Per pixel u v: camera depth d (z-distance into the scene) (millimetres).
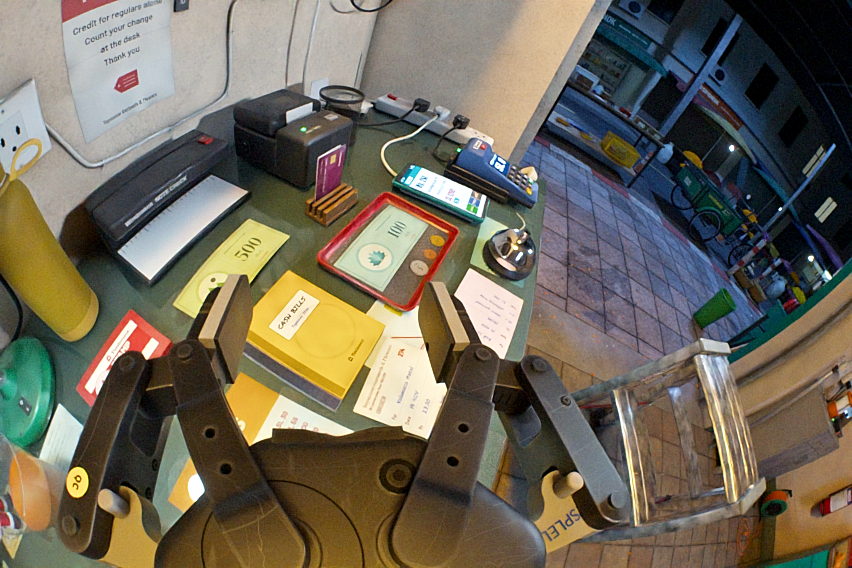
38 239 110
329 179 381
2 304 110
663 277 2295
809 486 736
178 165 269
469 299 389
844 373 569
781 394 928
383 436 65
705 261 3188
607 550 836
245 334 102
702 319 2027
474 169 536
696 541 886
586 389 733
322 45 512
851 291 565
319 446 59
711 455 1275
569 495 63
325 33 492
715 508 340
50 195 158
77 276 175
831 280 735
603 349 1500
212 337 74
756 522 986
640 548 851
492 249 433
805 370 797
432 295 116
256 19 319
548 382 87
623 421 624
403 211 450
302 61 494
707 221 3309
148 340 217
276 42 395
